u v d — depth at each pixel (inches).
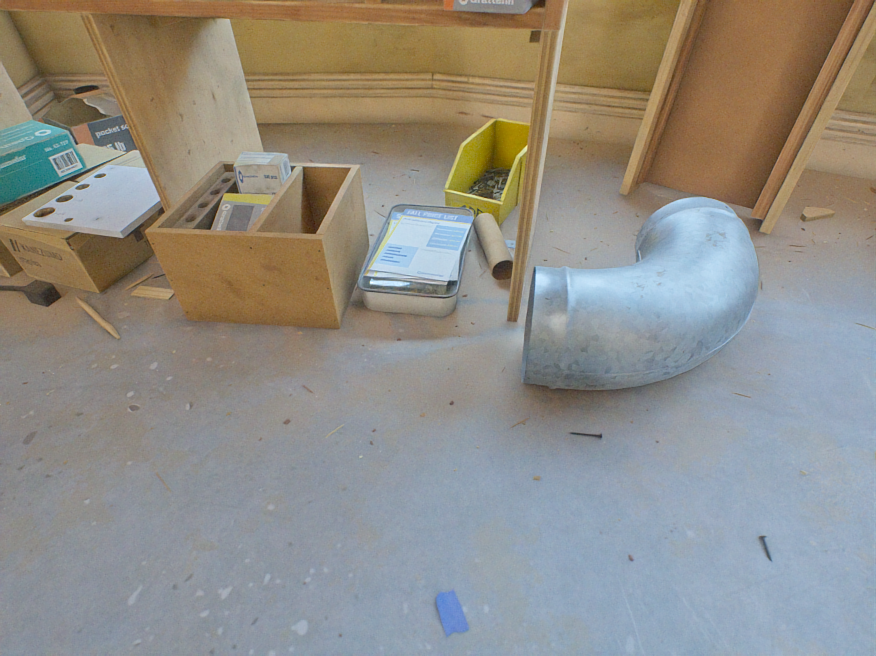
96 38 24.95
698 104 39.11
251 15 22.27
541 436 24.28
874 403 25.59
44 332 30.61
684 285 23.16
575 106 51.23
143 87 27.95
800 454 23.33
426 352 28.86
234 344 29.58
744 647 17.40
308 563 19.78
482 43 51.39
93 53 54.99
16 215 32.77
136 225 31.21
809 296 32.41
